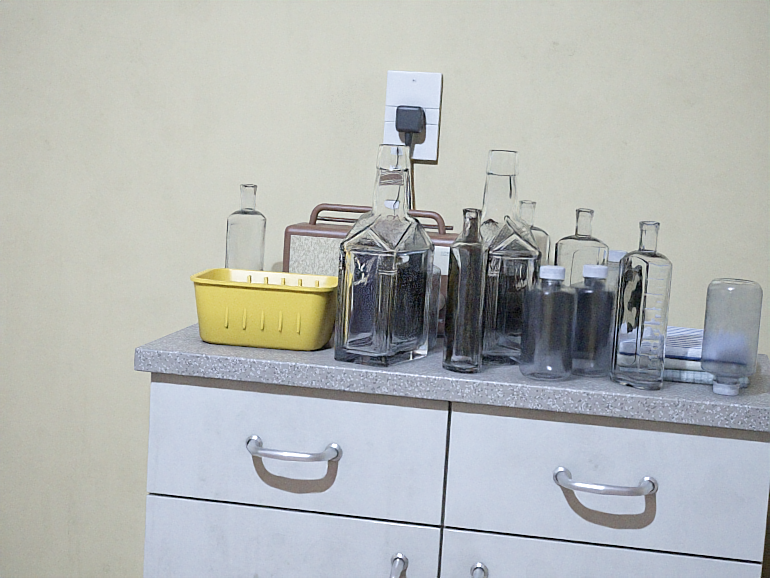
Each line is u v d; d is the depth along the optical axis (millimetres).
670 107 1901
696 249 1915
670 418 1550
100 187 2067
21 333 2116
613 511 1588
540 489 1602
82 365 2103
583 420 1584
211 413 1667
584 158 1930
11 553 2159
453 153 1964
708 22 1880
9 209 2098
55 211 2085
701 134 1897
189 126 2032
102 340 2093
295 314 1690
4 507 2153
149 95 2038
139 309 2076
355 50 1974
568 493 1596
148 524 1697
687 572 1580
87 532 2131
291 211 2017
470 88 1949
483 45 1940
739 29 1873
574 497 1595
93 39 2045
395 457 1630
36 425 2128
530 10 1922
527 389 1577
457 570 1630
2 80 2078
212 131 2026
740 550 1566
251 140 2016
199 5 2009
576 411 1569
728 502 1563
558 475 1583
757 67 1874
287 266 1896
